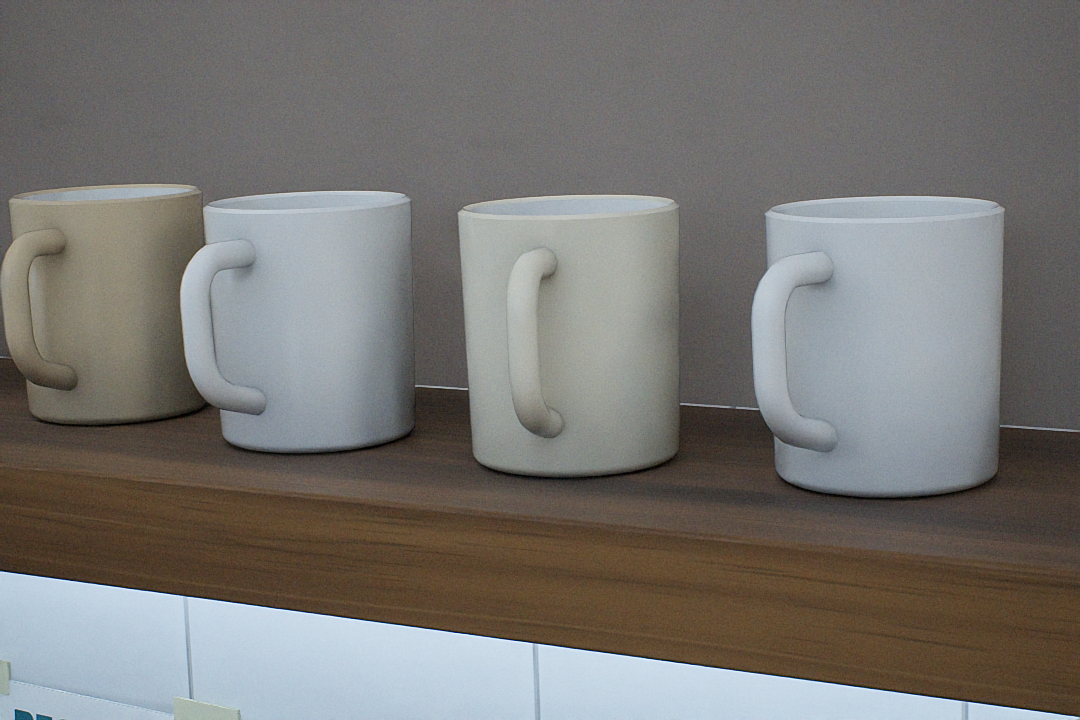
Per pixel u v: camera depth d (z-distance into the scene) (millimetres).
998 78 818
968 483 724
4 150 1075
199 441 861
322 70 972
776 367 691
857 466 718
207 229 833
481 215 765
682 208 893
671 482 758
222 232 821
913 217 702
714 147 881
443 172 948
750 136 872
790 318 727
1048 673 634
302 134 983
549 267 741
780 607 675
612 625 707
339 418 823
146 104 1025
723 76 874
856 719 890
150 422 905
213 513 784
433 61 942
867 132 847
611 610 706
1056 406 827
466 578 733
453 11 933
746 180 876
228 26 994
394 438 841
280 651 1038
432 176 952
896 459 715
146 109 1026
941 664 651
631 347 762
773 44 861
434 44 940
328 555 761
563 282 753
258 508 773
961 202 761
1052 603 630
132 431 887
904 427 713
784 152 866
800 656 674
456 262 952
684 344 902
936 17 826
